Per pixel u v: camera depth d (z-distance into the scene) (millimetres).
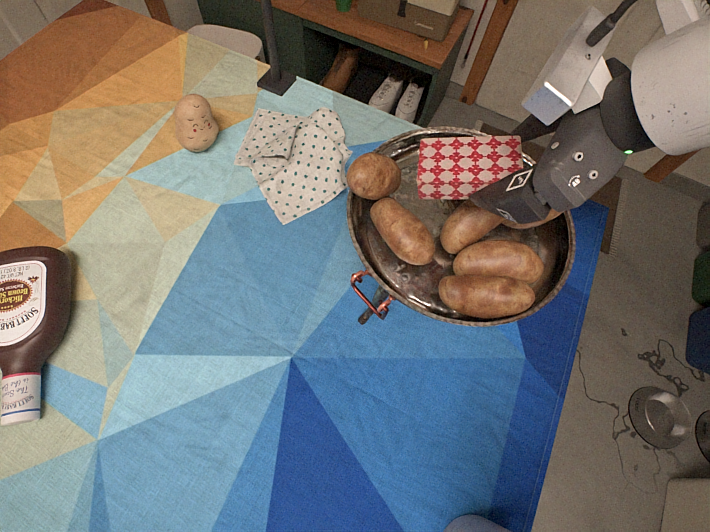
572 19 1421
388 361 550
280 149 647
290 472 482
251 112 738
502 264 447
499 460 503
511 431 520
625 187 1762
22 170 649
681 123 212
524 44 1573
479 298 423
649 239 1645
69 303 531
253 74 784
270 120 730
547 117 251
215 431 496
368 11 1426
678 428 1286
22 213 613
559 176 259
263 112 738
